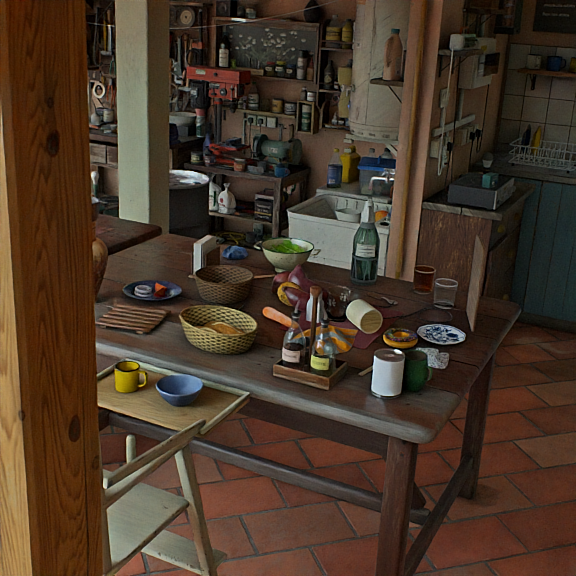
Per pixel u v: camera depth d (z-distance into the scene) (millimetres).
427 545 2599
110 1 6172
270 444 3430
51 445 1127
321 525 2924
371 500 2774
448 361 2423
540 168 4737
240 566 2693
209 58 5948
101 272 2674
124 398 2148
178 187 4525
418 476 3257
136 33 3923
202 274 2864
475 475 3084
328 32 5387
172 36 5996
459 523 2977
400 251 4088
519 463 3390
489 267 3963
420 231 4065
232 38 5811
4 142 954
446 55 3819
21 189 983
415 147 3947
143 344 2423
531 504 3115
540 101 5013
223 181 6141
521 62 4999
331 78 5489
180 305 2737
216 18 5703
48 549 1165
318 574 2676
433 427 2044
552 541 2907
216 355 2377
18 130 961
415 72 3808
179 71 5988
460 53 3741
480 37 4358
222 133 6073
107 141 5831
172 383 2178
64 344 1111
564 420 3763
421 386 2220
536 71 4794
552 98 4978
